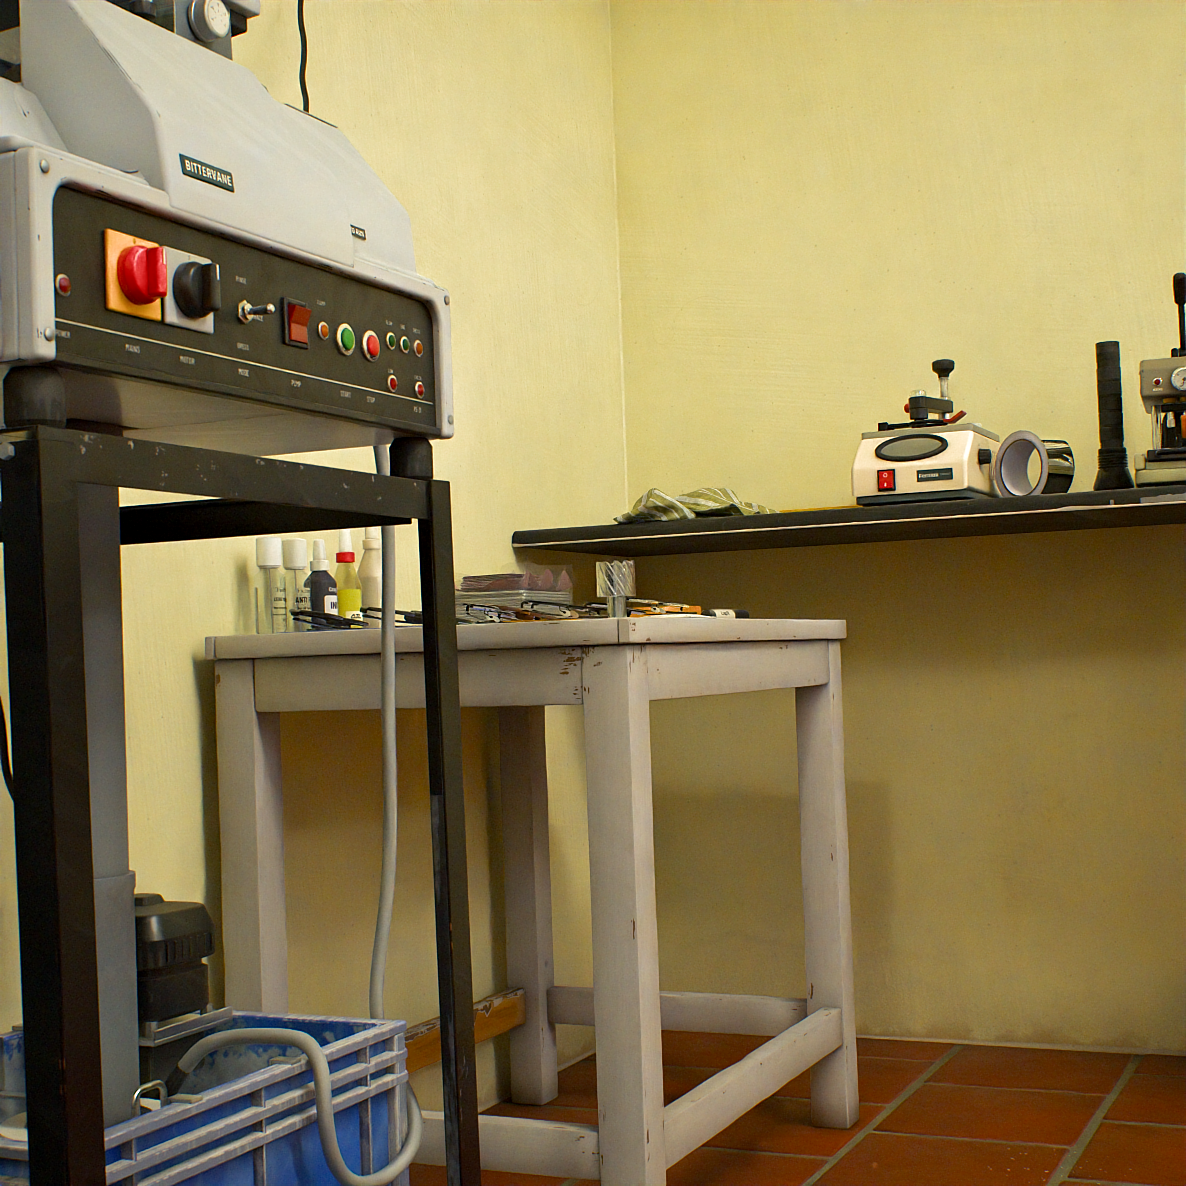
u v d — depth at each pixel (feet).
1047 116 9.018
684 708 9.787
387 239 4.575
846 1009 7.597
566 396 9.307
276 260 3.988
